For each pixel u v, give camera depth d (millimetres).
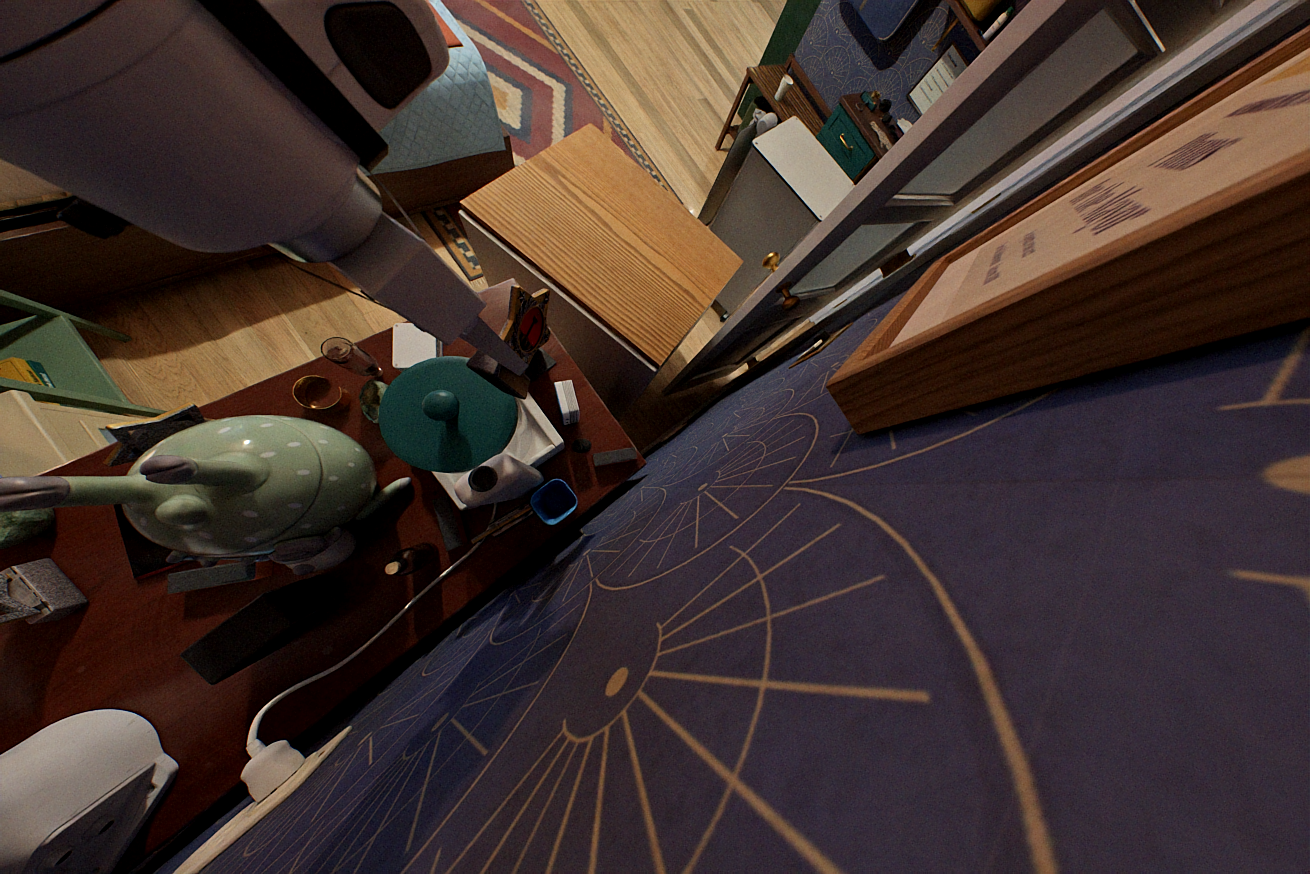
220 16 67
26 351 839
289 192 91
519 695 156
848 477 140
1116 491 63
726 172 1408
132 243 922
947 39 1534
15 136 61
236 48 72
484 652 265
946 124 418
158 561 365
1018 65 359
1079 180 227
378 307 1342
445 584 475
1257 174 63
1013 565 64
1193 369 74
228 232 91
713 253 1080
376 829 129
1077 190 219
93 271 915
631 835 66
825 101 2062
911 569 80
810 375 434
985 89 379
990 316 101
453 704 203
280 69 78
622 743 90
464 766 130
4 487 186
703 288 1031
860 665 67
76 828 281
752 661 87
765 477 208
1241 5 396
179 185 77
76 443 685
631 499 498
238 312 1163
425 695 263
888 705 58
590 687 124
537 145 1794
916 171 507
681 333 963
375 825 132
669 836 61
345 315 1291
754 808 57
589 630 173
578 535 523
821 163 1297
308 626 401
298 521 314
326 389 470
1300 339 63
